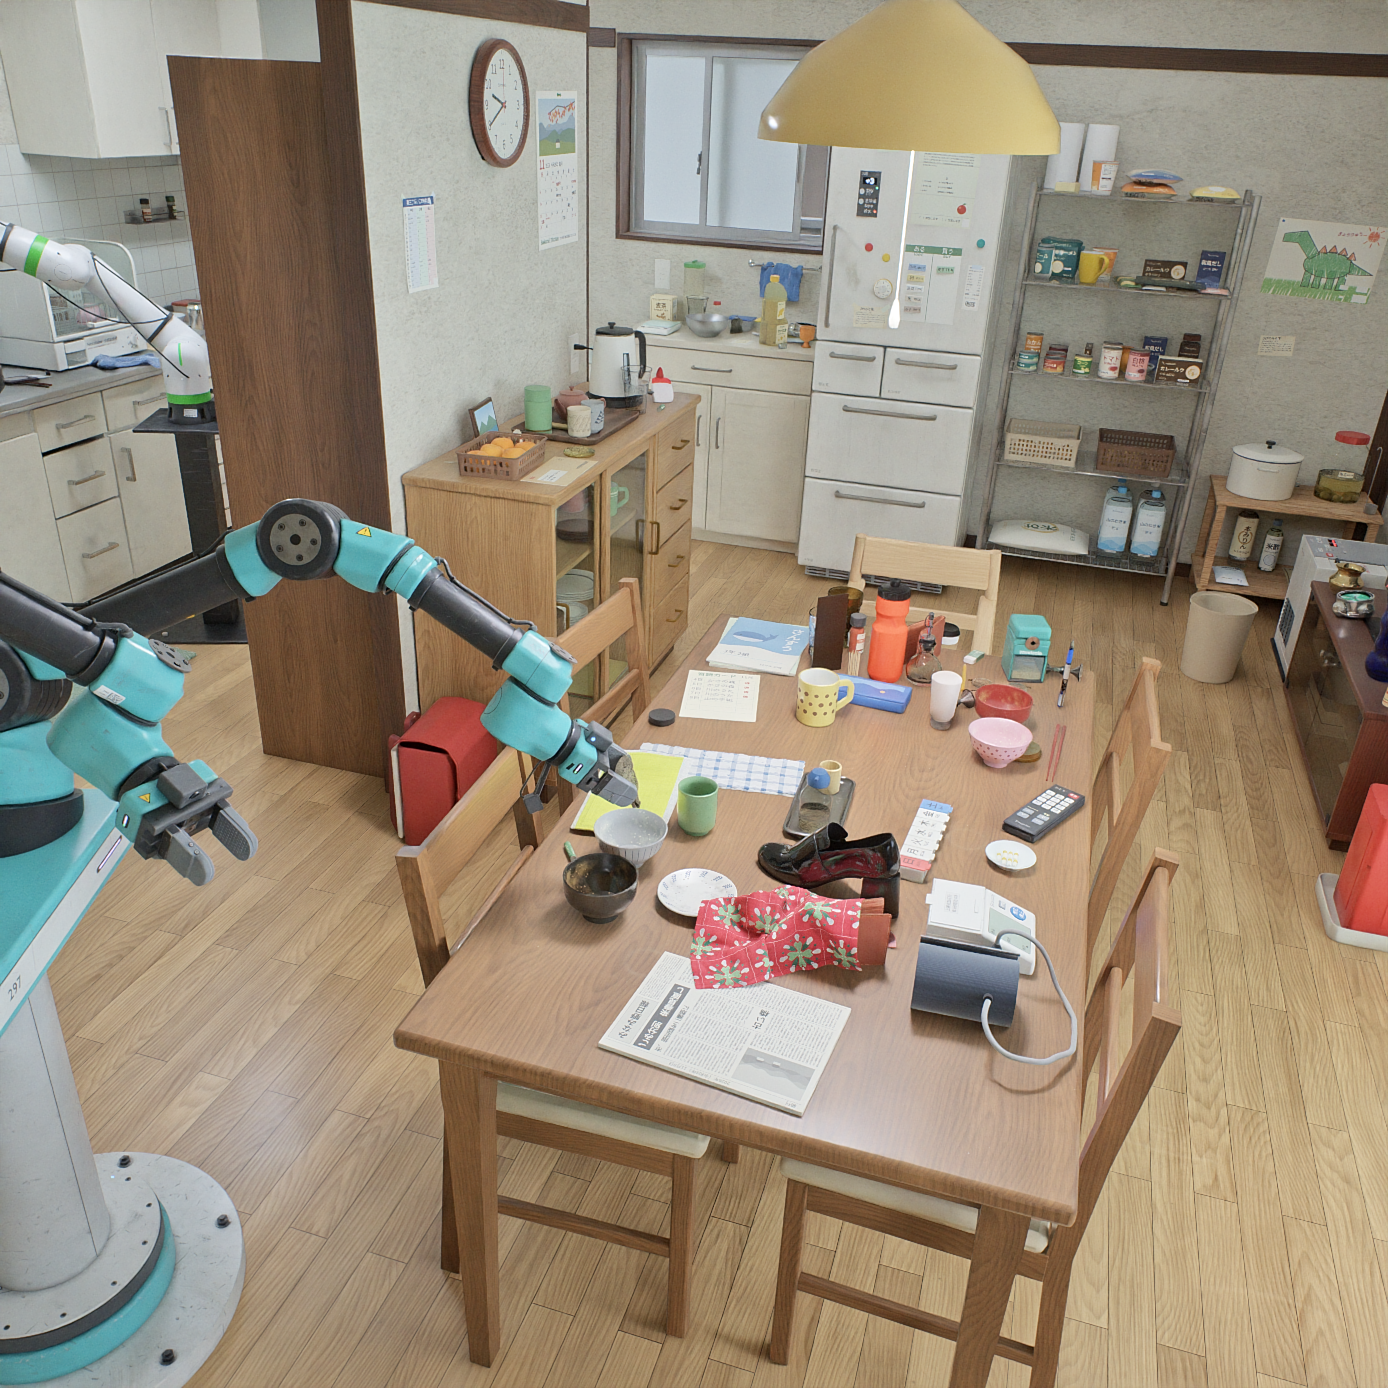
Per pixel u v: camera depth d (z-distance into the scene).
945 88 1.439
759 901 1.744
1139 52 4.460
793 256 5.135
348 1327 1.940
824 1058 1.525
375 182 2.708
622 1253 2.083
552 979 1.648
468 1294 1.817
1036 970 1.709
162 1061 2.438
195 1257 1.988
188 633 4.241
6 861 1.624
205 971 2.685
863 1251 2.107
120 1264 1.865
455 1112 1.640
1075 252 4.651
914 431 4.594
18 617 1.132
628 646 2.683
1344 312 4.628
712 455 5.143
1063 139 4.494
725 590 4.852
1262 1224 2.195
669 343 4.986
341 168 2.652
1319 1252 2.146
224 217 2.856
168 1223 1.982
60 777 1.691
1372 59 4.268
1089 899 2.200
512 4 3.143
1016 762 2.244
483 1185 1.699
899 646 2.483
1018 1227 1.428
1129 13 4.429
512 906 1.790
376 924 2.858
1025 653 2.524
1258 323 4.729
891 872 1.765
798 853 1.848
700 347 4.955
